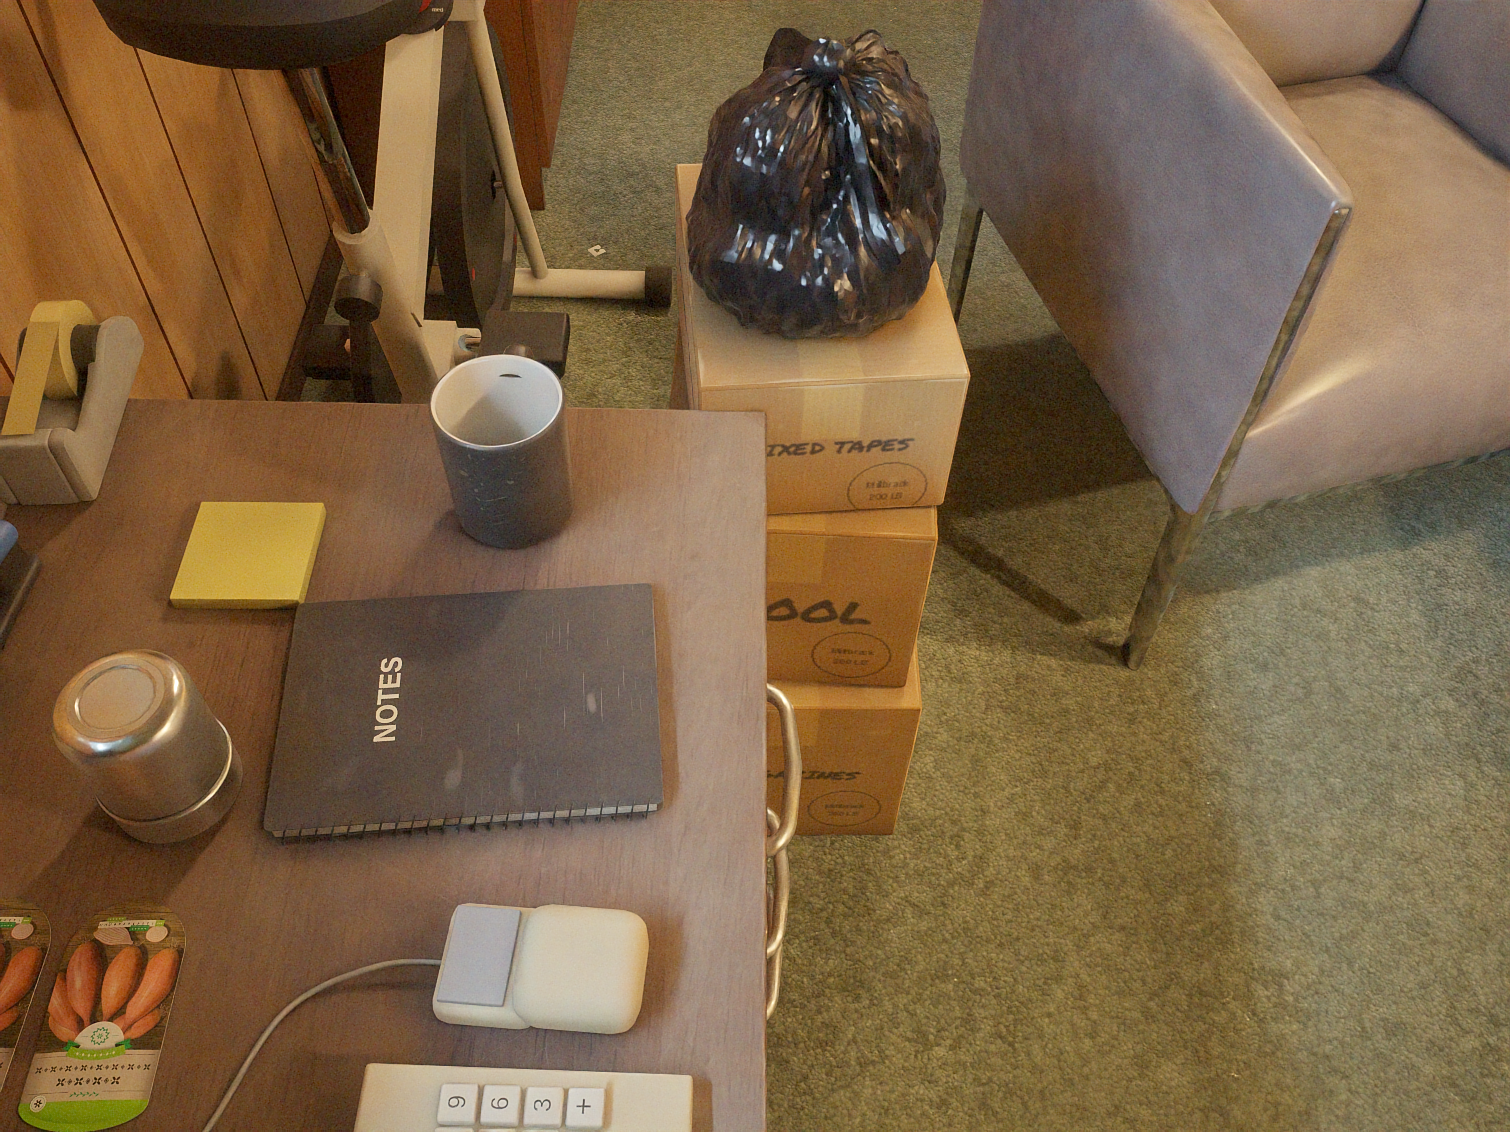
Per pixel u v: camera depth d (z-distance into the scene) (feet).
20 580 2.576
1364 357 4.535
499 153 5.614
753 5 8.770
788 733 2.845
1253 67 4.105
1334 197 3.672
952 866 4.932
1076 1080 4.455
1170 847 5.004
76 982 2.104
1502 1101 4.447
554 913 2.096
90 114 4.334
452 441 2.449
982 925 4.790
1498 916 4.863
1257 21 5.160
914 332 3.483
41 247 4.046
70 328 2.787
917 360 3.414
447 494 2.777
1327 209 3.687
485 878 2.241
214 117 5.350
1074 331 5.240
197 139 5.187
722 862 2.270
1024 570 5.826
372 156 7.070
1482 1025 4.607
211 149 5.326
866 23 8.664
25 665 2.484
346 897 2.213
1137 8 4.367
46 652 2.504
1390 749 5.299
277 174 6.088
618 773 2.329
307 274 6.537
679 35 8.514
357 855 2.261
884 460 3.608
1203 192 4.186
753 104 3.036
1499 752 5.303
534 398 2.659
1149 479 6.186
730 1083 2.040
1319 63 5.380
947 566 5.829
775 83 3.084
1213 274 4.230
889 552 3.777
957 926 4.786
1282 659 5.561
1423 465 4.885
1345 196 3.669
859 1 8.837
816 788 4.705
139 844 2.263
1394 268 4.682
